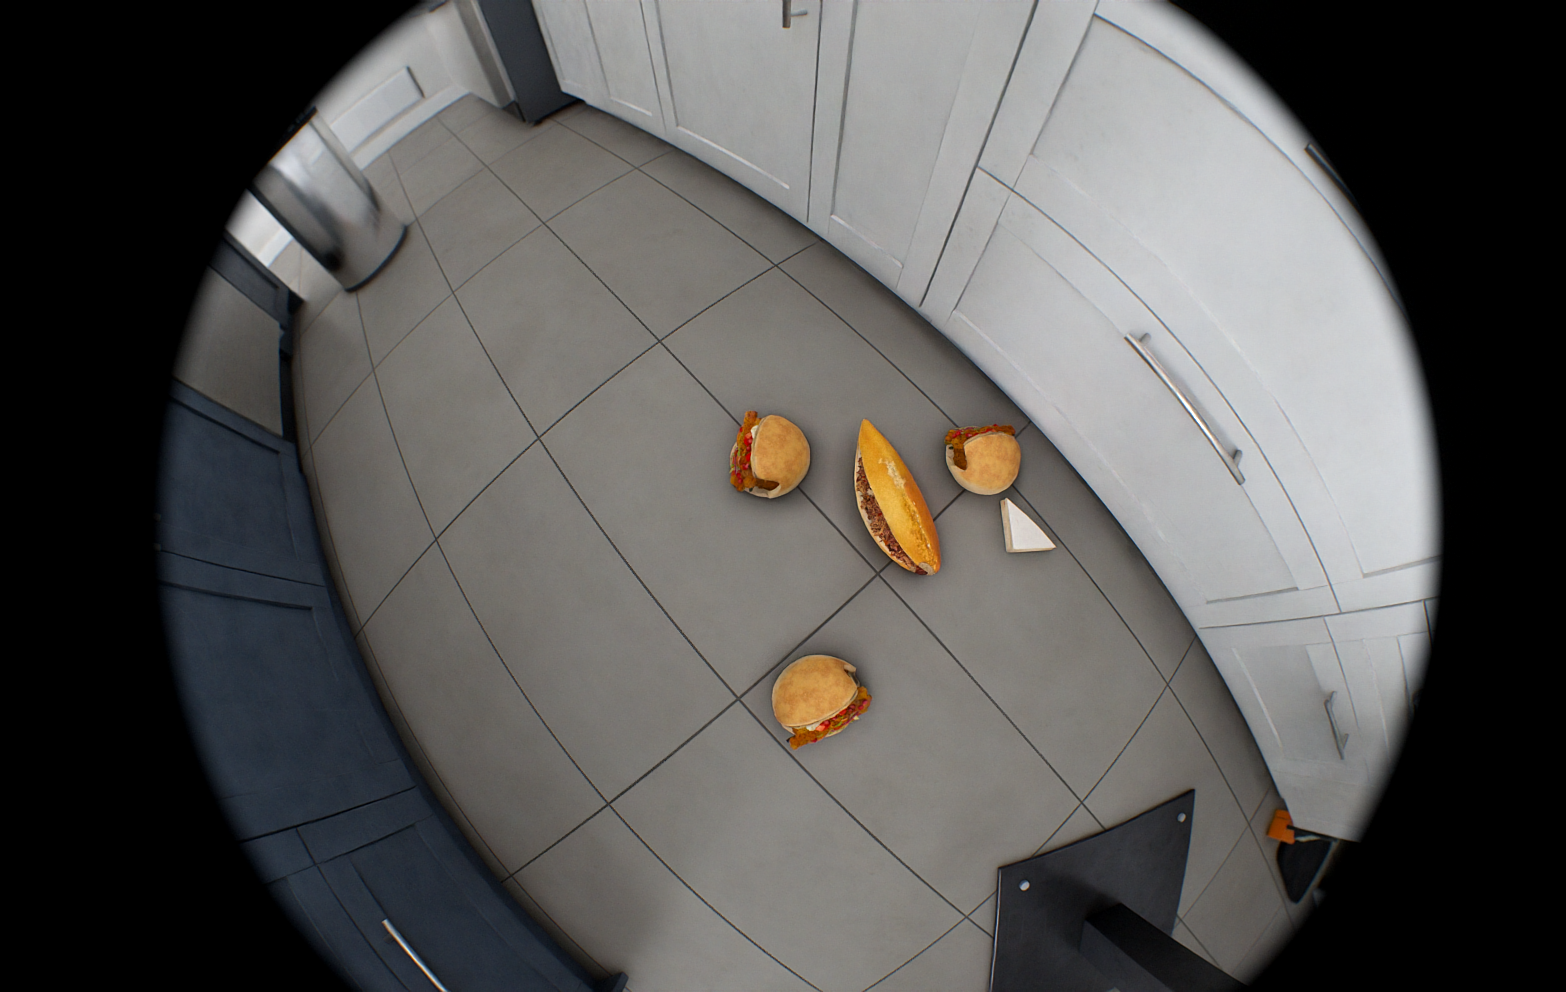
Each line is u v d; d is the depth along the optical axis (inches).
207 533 12.65
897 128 18.59
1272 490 14.36
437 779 24.40
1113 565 29.52
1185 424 17.77
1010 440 27.90
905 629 28.25
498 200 37.55
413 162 42.07
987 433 27.50
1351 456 9.48
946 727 26.85
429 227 37.05
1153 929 17.74
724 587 28.57
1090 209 14.24
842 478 30.39
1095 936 20.48
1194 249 11.65
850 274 34.53
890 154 20.51
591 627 27.71
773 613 28.29
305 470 29.58
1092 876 23.48
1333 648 13.37
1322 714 15.36
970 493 30.43
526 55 30.66
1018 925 22.71
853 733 26.70
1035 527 28.75
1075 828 24.98
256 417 20.97
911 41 13.18
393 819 16.83
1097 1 6.12
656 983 21.52
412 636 26.83
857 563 29.13
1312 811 17.48
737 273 34.28
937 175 19.21
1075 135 12.13
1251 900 21.29
